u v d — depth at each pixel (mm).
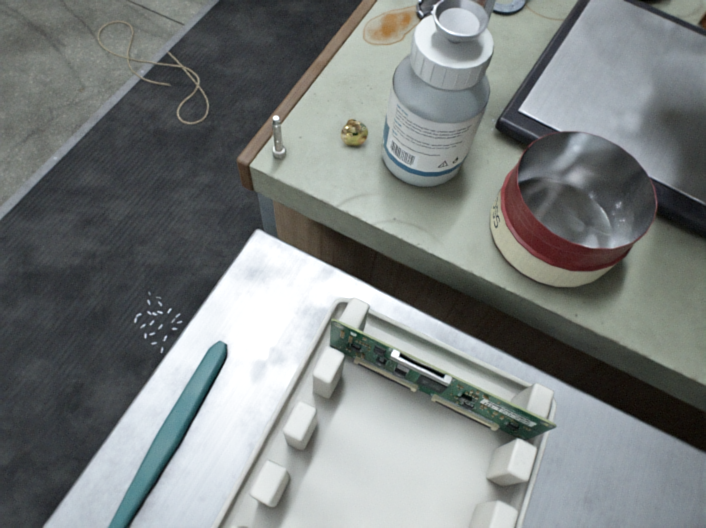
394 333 342
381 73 423
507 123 388
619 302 345
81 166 1263
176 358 330
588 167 363
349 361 332
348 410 319
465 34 275
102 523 287
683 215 362
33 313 1095
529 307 348
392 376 322
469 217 367
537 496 307
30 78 1379
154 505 293
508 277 348
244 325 343
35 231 1180
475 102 347
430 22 300
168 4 1536
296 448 307
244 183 400
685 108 402
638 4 458
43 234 1177
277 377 329
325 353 292
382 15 454
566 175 378
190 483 299
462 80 293
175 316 1110
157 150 1299
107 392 1032
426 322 351
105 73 1402
